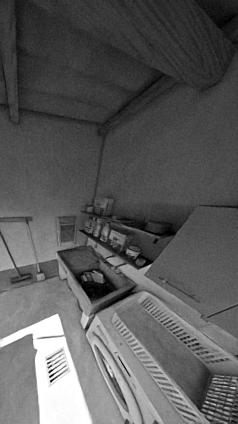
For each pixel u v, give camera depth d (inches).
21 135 30.64
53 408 30.15
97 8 9.18
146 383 19.42
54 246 61.10
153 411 17.38
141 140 29.06
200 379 20.15
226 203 19.12
